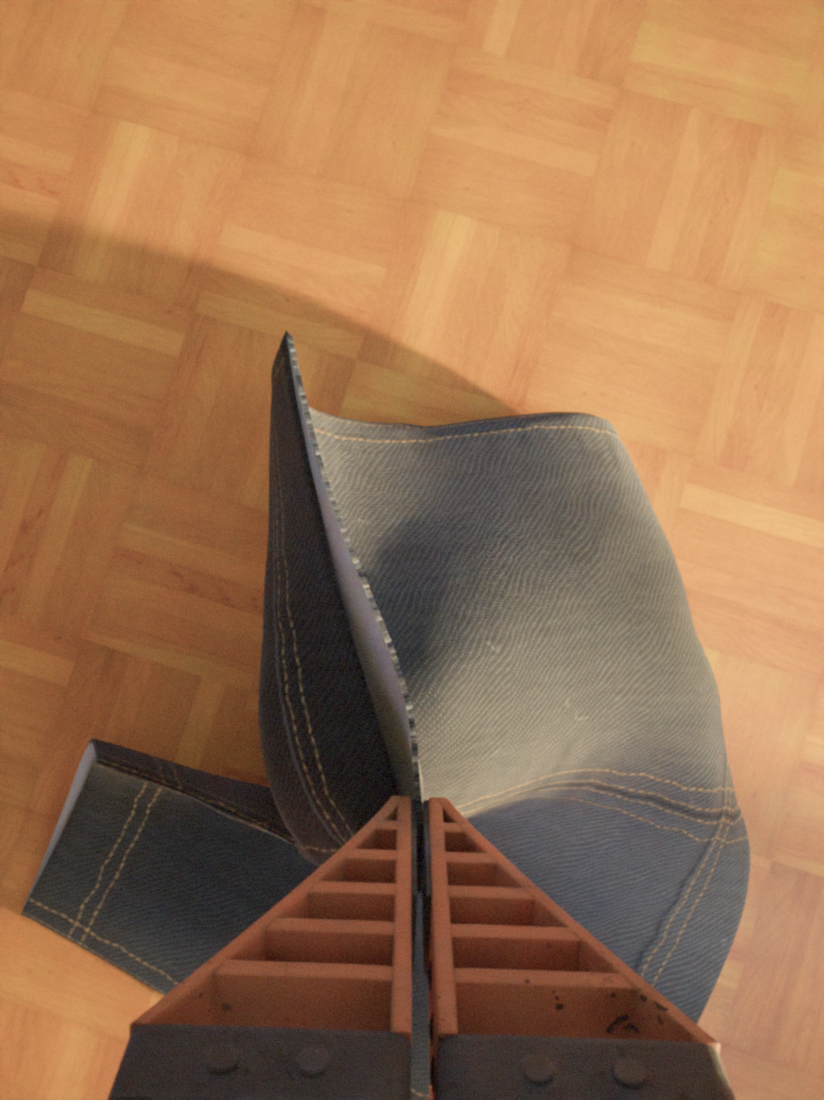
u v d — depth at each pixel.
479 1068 0.126
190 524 0.320
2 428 0.326
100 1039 0.306
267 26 0.335
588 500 0.275
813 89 0.324
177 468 0.322
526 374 0.320
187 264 0.328
